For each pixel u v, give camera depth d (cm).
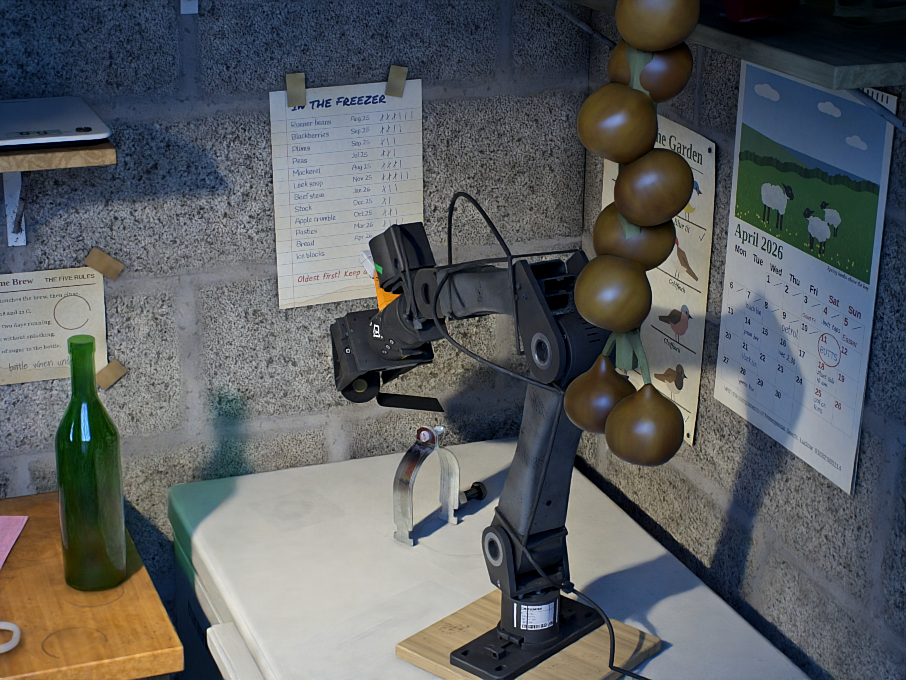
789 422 194.6
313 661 183.6
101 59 208.5
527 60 230.0
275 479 228.2
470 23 225.2
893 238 172.9
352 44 220.0
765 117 192.2
